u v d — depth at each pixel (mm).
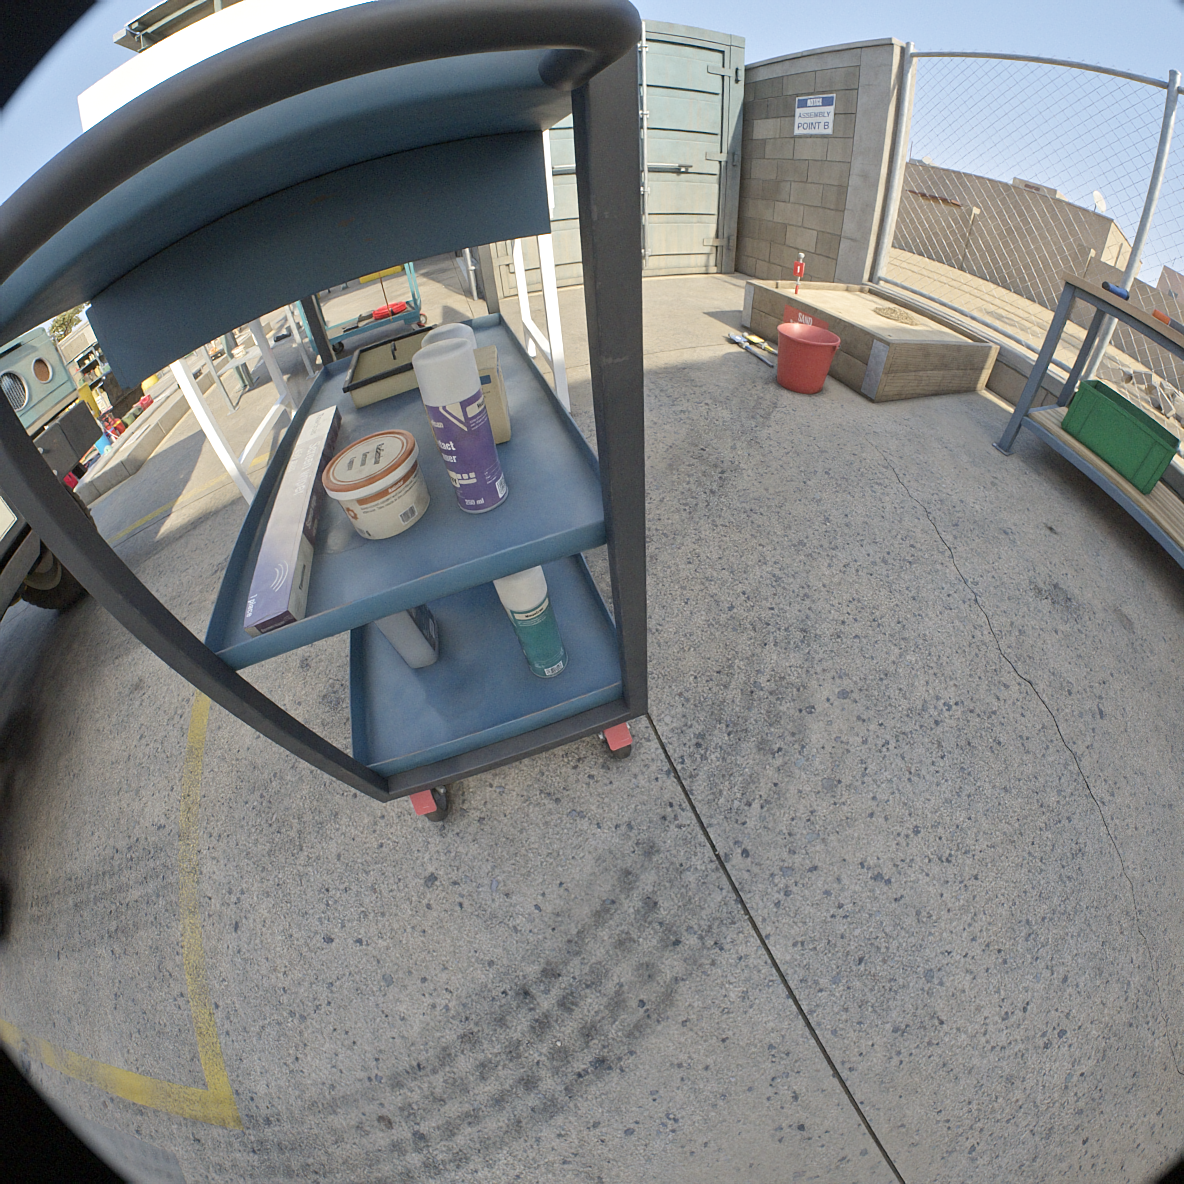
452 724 623
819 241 2691
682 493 1252
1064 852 526
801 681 849
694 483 1283
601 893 596
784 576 1037
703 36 1798
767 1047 410
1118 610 914
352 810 660
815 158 2255
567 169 2488
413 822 659
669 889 600
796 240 2895
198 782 635
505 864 623
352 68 55
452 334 523
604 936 548
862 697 816
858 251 2423
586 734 640
